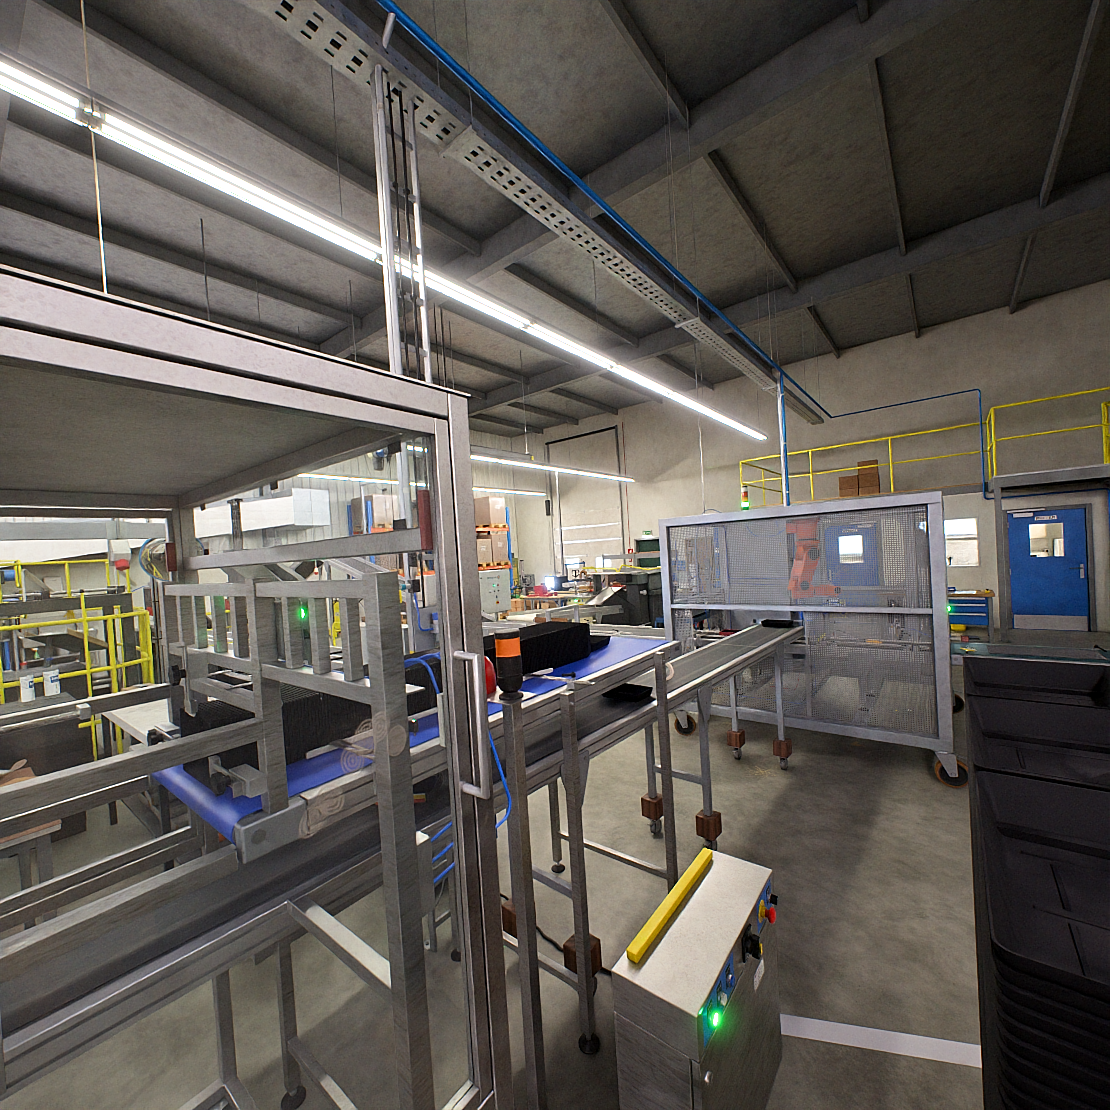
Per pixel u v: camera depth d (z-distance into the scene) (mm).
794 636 4210
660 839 3129
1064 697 717
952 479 11866
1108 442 7875
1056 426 10736
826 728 3968
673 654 2591
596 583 9383
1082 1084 237
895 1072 1698
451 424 752
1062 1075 241
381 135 2243
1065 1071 240
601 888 2712
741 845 3015
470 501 776
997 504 7743
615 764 4257
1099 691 716
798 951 2218
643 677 3028
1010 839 404
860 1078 1686
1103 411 7825
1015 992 249
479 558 17021
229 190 2826
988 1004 355
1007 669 785
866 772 3833
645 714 2439
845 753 4188
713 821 2857
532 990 1382
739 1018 1289
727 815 3355
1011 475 7625
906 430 12365
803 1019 1903
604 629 6044
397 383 680
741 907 1406
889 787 3587
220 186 2792
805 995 2004
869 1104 1608
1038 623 8461
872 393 12761
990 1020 326
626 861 2591
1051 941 303
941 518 3448
